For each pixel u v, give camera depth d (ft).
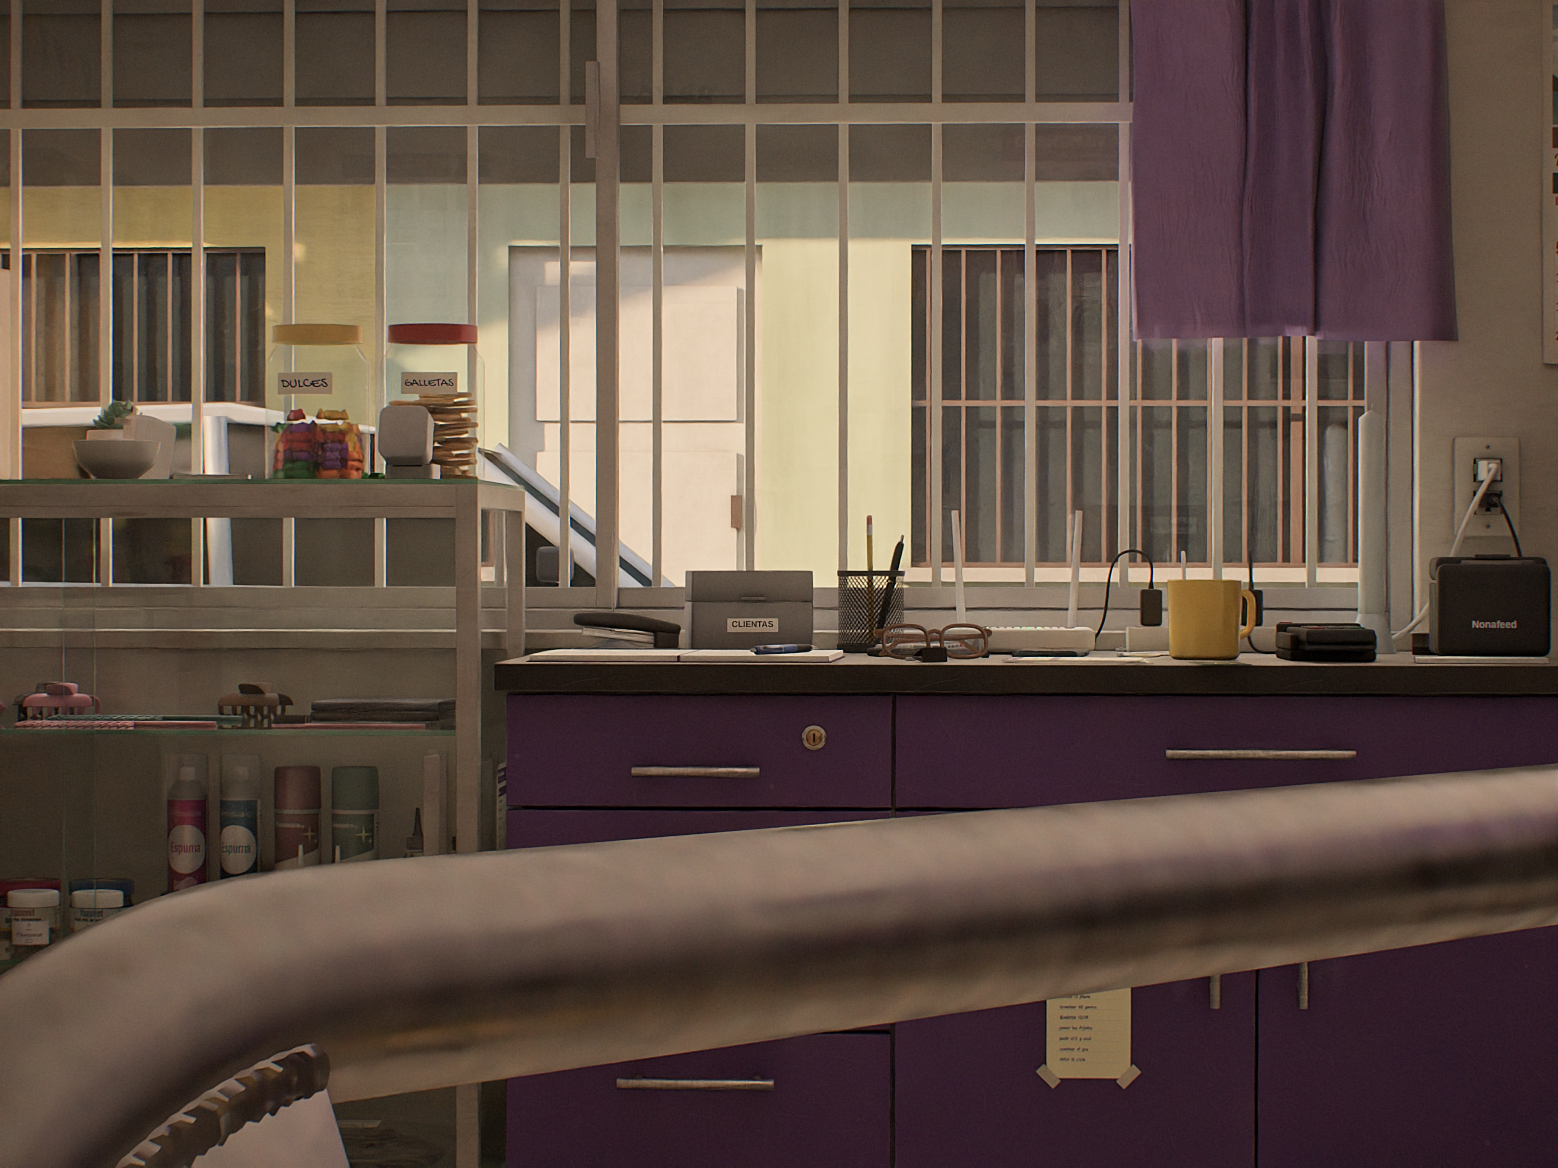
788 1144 12.950
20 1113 0.917
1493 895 1.466
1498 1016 12.825
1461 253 14.636
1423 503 14.650
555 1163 12.991
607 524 15.014
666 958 1.106
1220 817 1.343
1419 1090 12.840
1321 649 13.050
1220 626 13.330
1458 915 1.453
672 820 12.962
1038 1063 12.905
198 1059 0.965
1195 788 12.872
